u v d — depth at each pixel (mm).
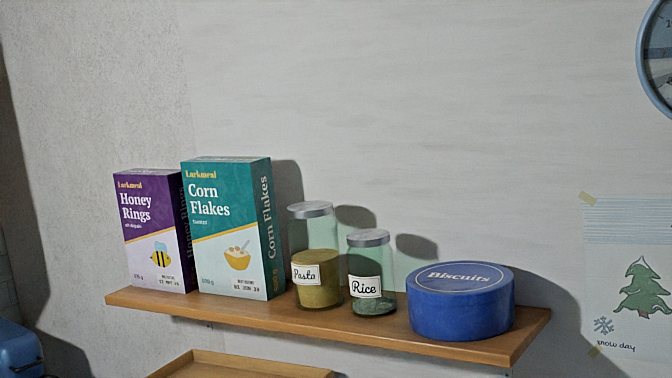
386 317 1371
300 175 1560
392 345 1276
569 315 1330
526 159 1296
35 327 2217
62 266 2070
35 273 2146
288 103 1528
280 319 1411
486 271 1315
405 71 1373
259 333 1741
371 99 1425
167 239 1598
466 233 1394
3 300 2185
